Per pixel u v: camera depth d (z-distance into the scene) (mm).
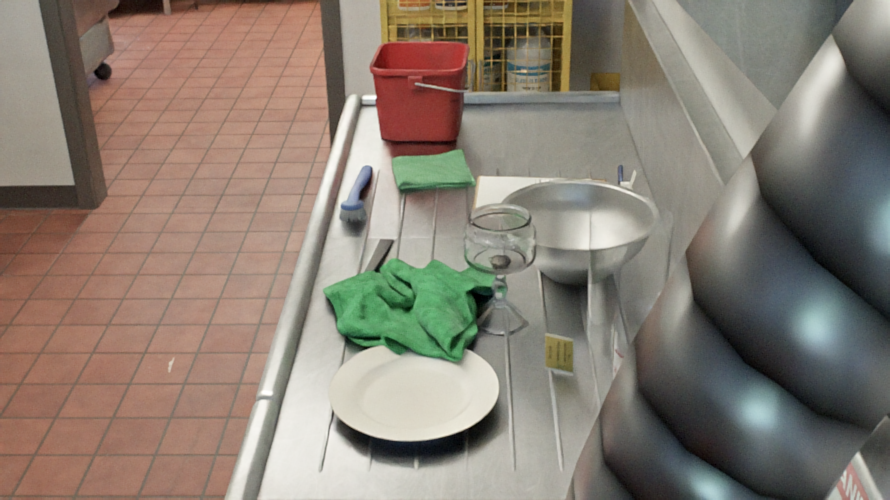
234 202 4103
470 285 1607
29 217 4018
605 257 1606
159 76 5475
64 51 3769
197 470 2693
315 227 1849
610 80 3635
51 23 3722
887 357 69
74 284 3554
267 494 1269
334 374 1452
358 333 1554
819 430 72
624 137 2250
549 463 1311
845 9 1101
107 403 2954
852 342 68
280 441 1359
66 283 3561
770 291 70
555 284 1703
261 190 4197
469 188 2034
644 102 2084
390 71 2156
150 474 2682
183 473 2683
